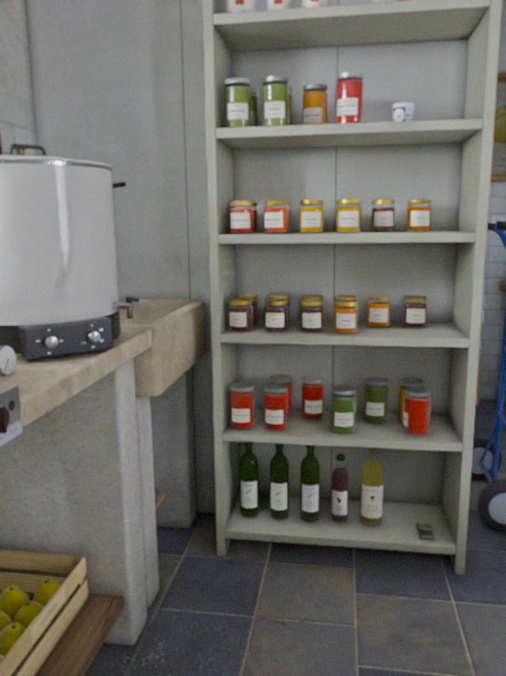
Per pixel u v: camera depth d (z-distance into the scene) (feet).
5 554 5.188
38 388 3.276
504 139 11.514
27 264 3.850
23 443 5.077
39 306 3.921
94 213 4.091
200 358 7.378
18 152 6.237
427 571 6.434
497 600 5.926
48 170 3.801
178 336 5.951
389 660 5.133
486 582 6.224
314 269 6.940
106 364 4.157
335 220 6.790
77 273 4.025
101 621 4.890
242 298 6.683
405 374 7.018
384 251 6.776
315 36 6.052
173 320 5.802
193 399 7.499
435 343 5.917
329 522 6.857
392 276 6.817
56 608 4.585
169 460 7.228
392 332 6.242
